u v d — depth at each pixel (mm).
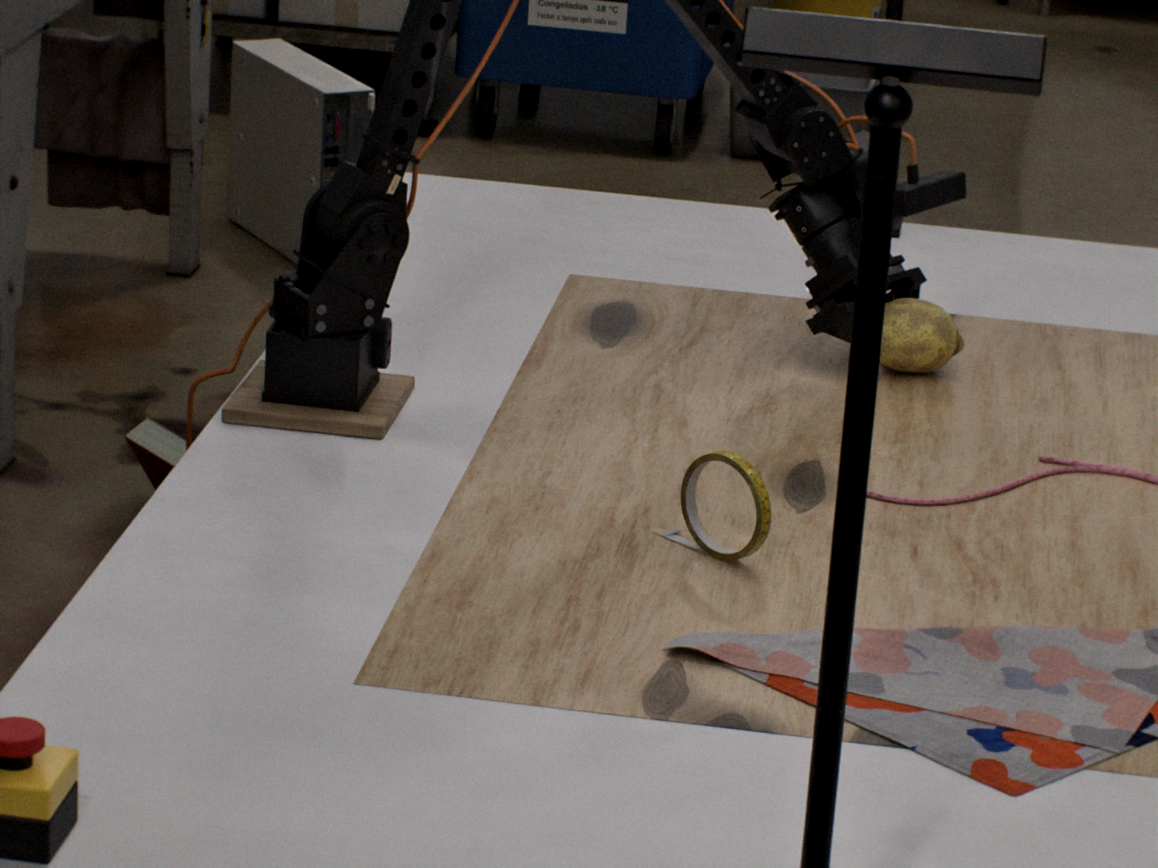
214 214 6278
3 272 4806
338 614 2619
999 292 3566
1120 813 2367
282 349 3022
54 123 5878
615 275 3534
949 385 3254
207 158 6651
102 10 5820
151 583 2654
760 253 3647
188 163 5827
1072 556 2838
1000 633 2630
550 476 2942
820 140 3241
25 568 4578
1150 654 2634
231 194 6227
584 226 3703
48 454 5006
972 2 8565
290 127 5963
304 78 5913
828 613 2007
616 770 2383
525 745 2413
